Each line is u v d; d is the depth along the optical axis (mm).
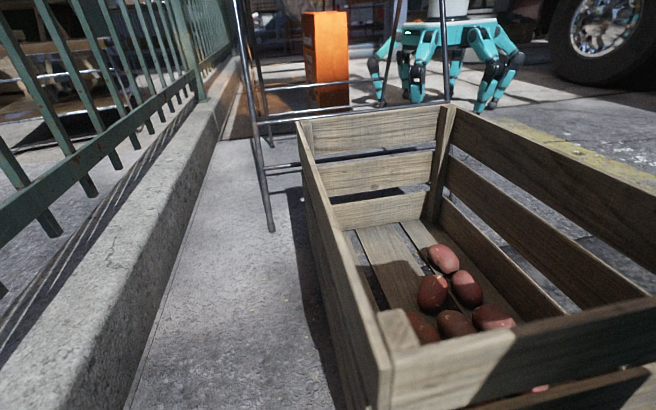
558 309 436
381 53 1517
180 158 904
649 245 312
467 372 194
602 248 655
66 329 406
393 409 202
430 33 1262
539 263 457
